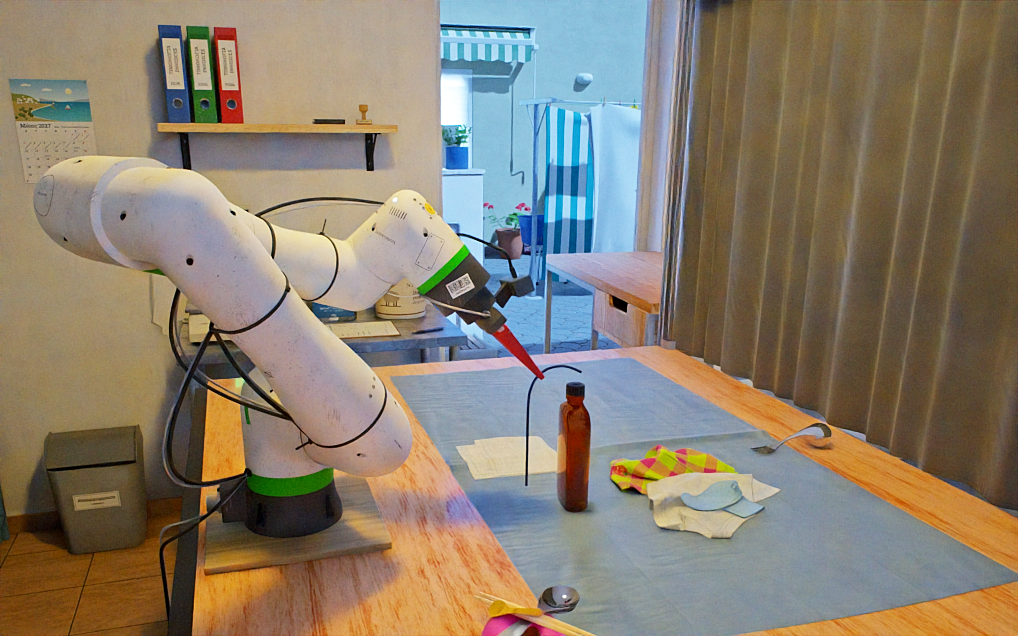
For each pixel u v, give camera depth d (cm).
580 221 788.3
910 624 106.8
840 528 132.4
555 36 964.4
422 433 173.0
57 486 287.6
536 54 963.9
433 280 124.8
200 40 266.5
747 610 109.6
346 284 126.0
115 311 302.6
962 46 139.9
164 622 258.0
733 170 208.5
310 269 120.4
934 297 151.1
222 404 190.5
